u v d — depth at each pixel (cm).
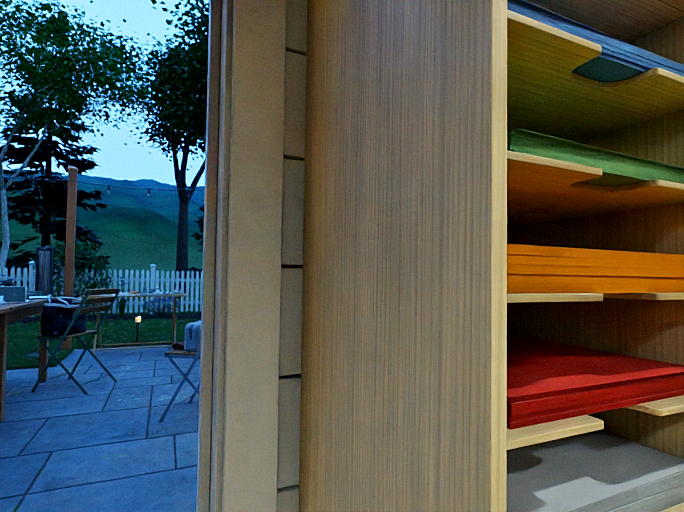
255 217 48.3
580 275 26.4
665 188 29.6
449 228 25.1
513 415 24.2
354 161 38.3
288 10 52.1
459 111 24.6
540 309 48.0
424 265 27.5
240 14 48.1
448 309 25.0
